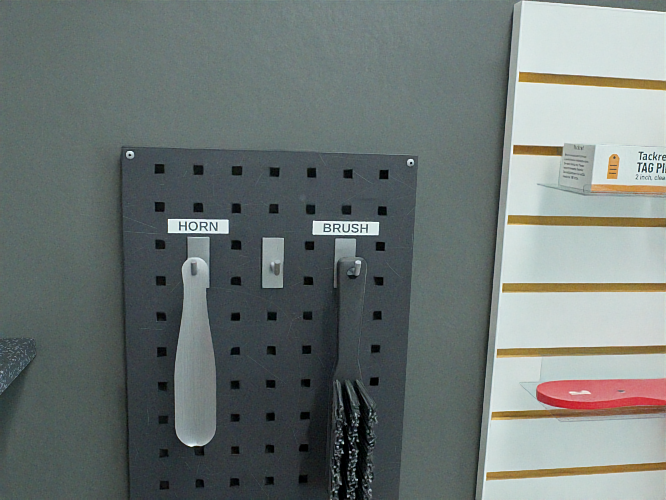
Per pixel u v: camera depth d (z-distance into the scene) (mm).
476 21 680
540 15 669
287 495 722
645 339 756
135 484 693
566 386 713
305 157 658
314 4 652
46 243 654
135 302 658
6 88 623
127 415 699
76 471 701
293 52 657
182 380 620
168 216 648
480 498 765
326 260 681
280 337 688
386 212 682
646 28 689
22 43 618
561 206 710
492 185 715
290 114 668
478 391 757
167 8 632
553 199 707
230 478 729
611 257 731
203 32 641
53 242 655
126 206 640
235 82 654
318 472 723
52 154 640
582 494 782
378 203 678
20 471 692
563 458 768
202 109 654
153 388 677
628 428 775
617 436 774
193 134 657
